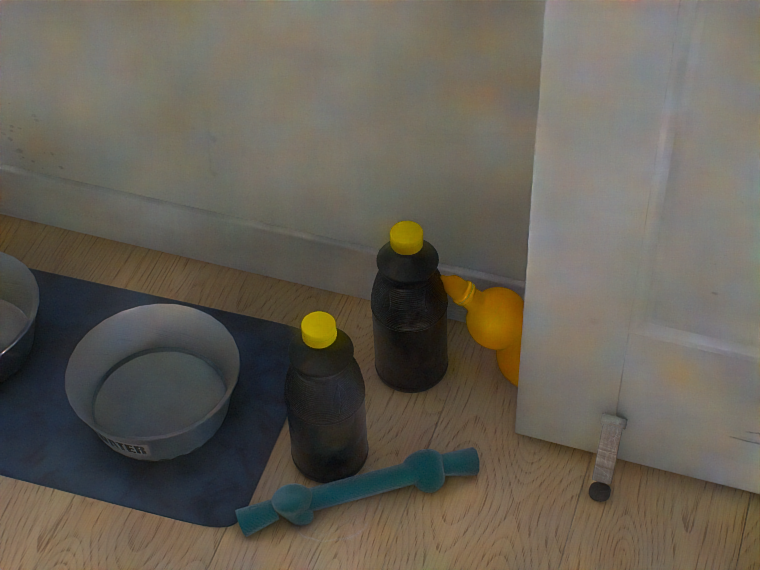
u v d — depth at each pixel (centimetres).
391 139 160.1
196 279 183.7
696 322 142.5
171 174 176.8
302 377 150.5
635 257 137.8
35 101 175.1
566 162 131.8
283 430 167.5
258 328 177.3
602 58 121.9
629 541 156.3
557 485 161.3
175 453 163.1
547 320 148.7
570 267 141.8
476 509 159.6
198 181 176.1
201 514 159.6
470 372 172.4
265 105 162.7
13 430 168.0
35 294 172.8
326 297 181.0
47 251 187.8
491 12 142.8
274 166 169.6
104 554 157.1
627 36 119.4
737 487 158.7
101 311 179.9
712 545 155.6
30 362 174.8
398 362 166.0
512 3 141.1
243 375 172.5
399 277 157.0
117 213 184.1
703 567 153.9
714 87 120.8
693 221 132.4
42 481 163.2
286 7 151.0
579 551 155.6
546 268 143.0
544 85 126.0
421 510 159.7
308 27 152.1
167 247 185.9
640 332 145.6
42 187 185.2
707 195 129.5
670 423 154.4
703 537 156.3
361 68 153.8
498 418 167.8
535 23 142.0
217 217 178.4
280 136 165.6
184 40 159.4
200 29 157.4
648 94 123.1
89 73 168.3
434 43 148.1
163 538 158.2
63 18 163.0
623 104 124.7
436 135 157.4
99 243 188.5
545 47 123.0
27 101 175.6
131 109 170.5
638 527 157.4
